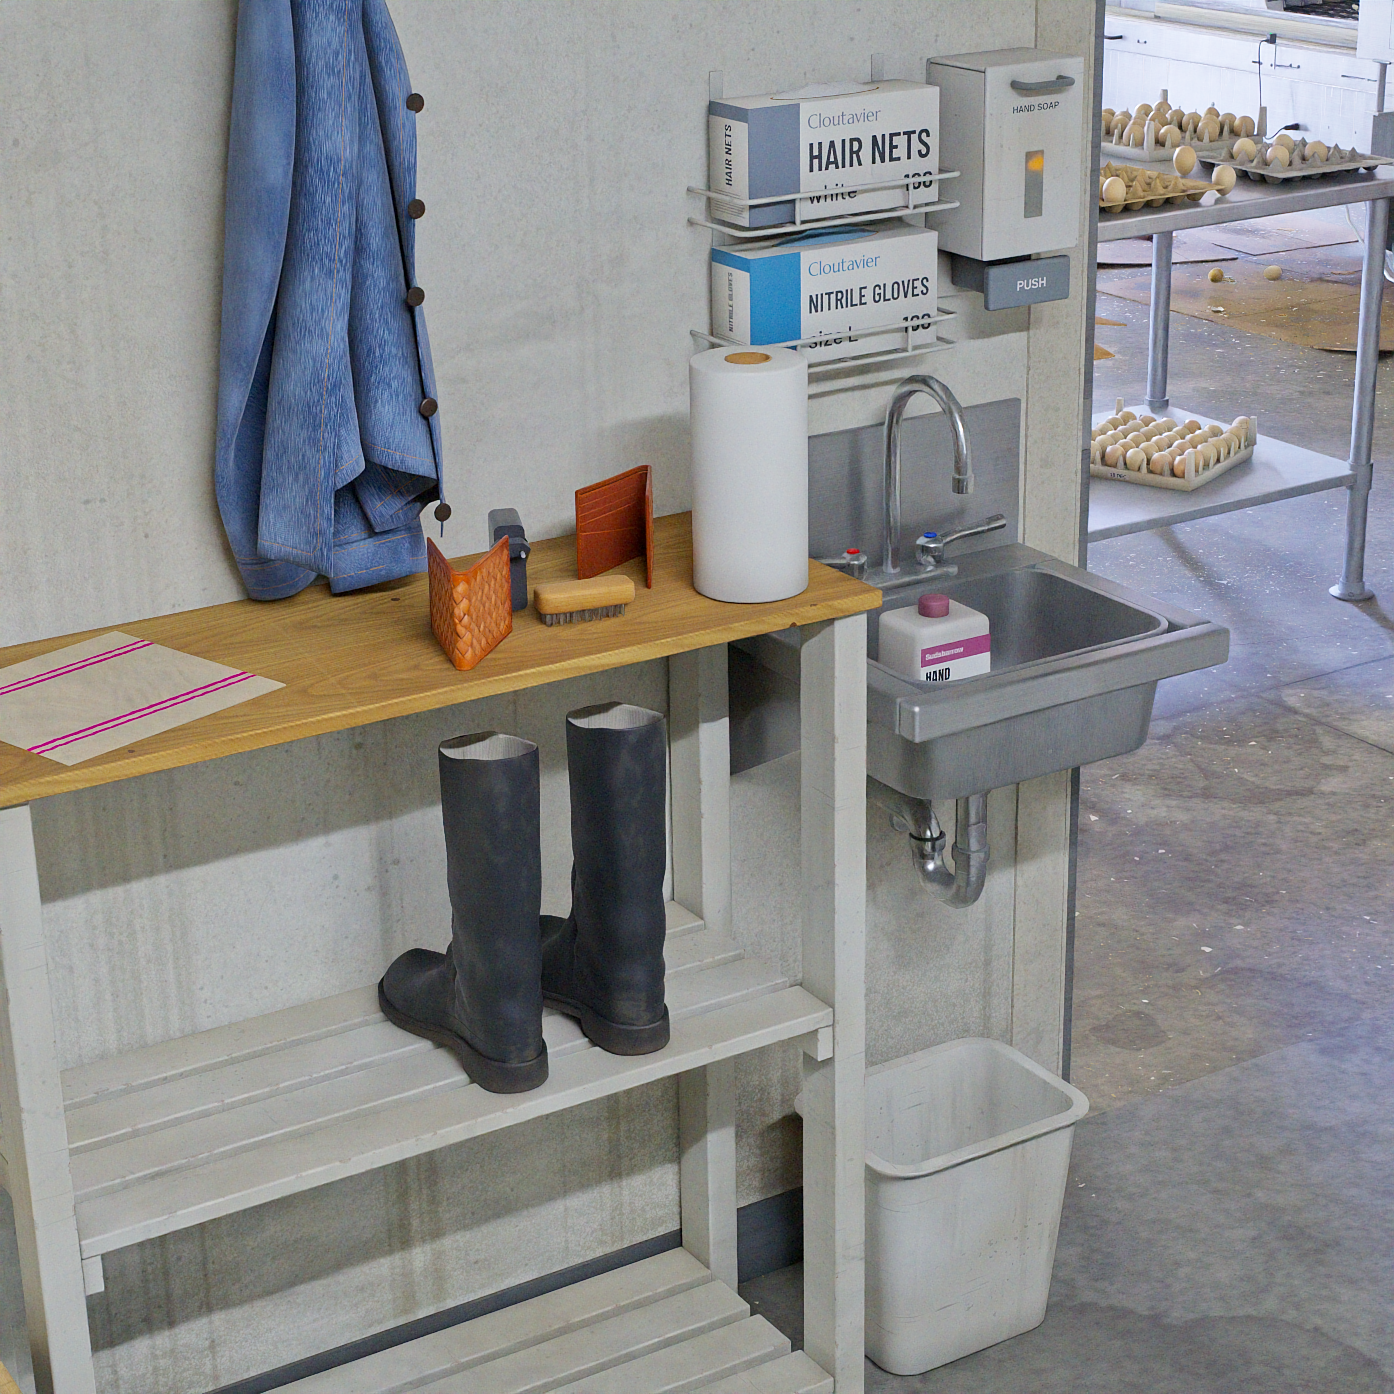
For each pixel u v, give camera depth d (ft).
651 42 9.026
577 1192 10.287
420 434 8.347
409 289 8.393
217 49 8.255
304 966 9.363
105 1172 8.329
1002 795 10.835
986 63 9.405
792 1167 10.825
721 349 8.677
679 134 9.184
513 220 8.950
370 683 8.058
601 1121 10.247
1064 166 9.612
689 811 9.836
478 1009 8.673
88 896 8.855
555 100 8.903
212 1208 8.167
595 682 9.653
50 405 8.306
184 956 9.106
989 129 9.395
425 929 9.580
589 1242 10.389
